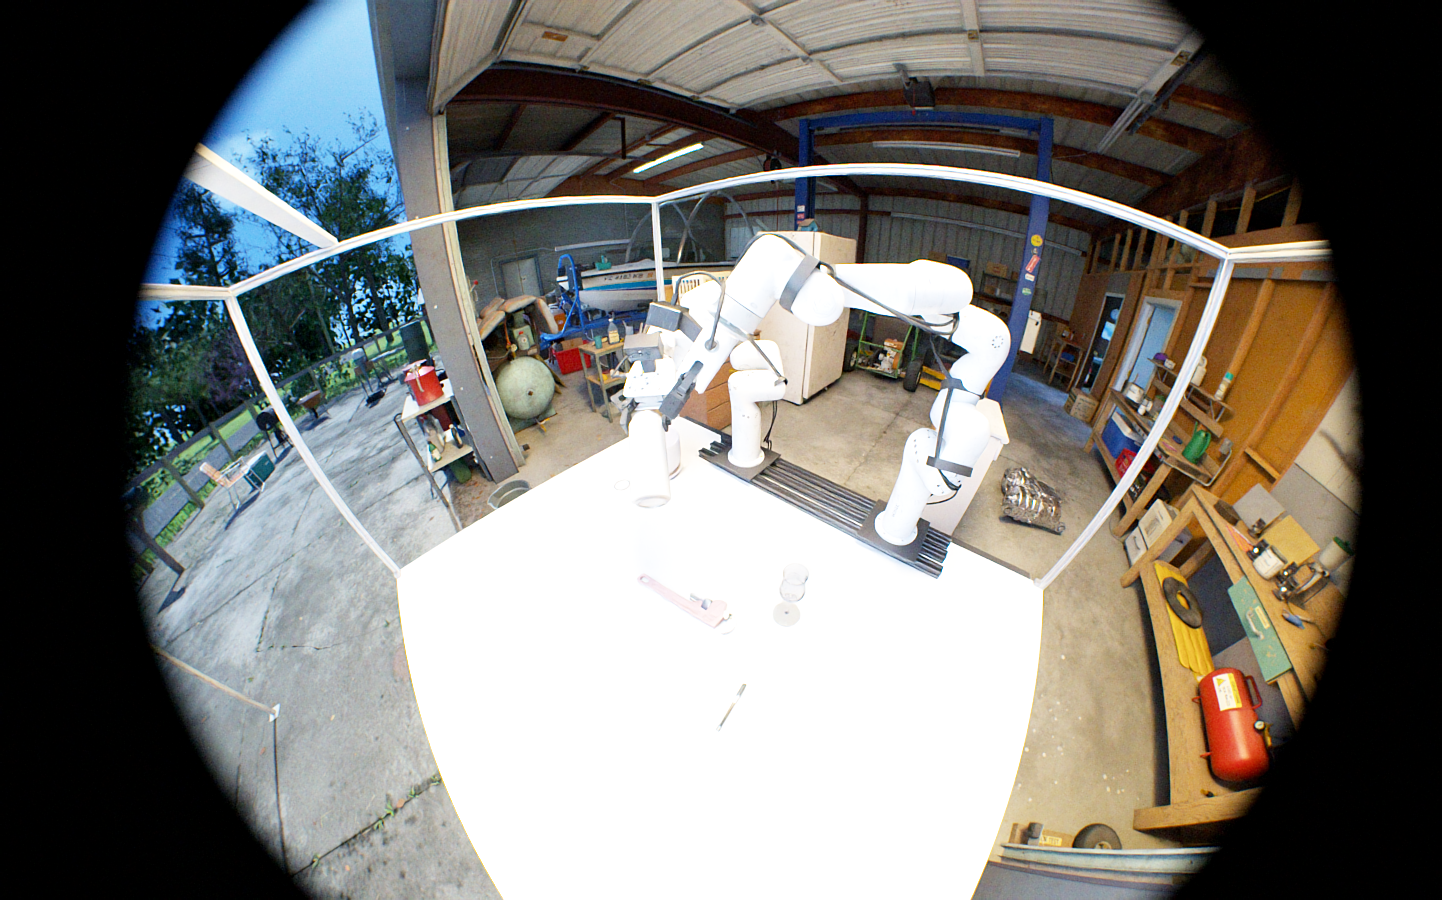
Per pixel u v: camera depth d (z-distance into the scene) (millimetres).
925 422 2994
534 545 798
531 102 1428
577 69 1153
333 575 1147
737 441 1026
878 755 389
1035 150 2168
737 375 916
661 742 425
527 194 4191
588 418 3061
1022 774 596
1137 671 705
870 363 3721
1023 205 4273
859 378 3938
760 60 1360
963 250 5909
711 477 1070
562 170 3502
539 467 2372
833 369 3364
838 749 410
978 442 509
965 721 406
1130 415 1667
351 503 1786
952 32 673
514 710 424
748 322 410
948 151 3432
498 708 418
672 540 843
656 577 742
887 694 488
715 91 1811
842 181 5644
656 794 343
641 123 3501
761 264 365
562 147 3664
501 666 496
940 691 471
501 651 526
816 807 324
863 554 794
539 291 6605
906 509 720
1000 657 499
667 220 8305
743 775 380
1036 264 2199
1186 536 837
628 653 573
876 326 3766
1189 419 1153
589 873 203
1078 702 743
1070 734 642
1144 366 2095
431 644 487
